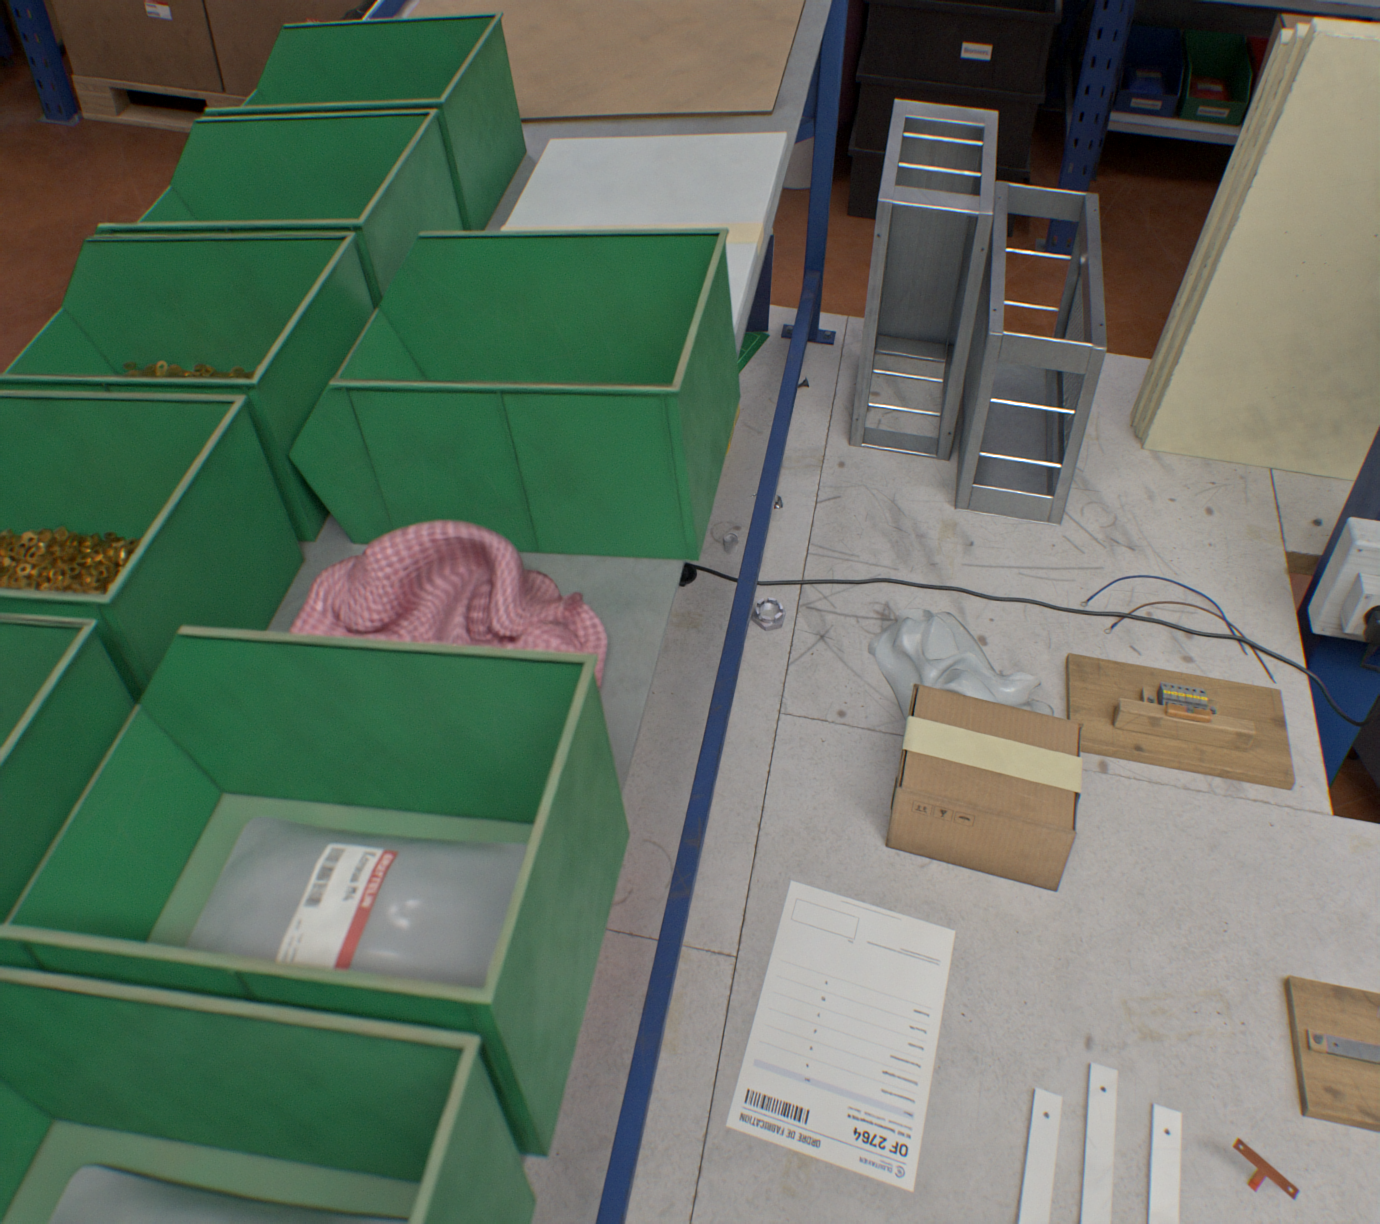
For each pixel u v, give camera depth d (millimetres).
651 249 1081
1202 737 1686
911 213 2156
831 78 1997
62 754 805
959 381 1996
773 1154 1346
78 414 1025
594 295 1121
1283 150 1610
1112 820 1633
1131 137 4686
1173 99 4275
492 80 1437
